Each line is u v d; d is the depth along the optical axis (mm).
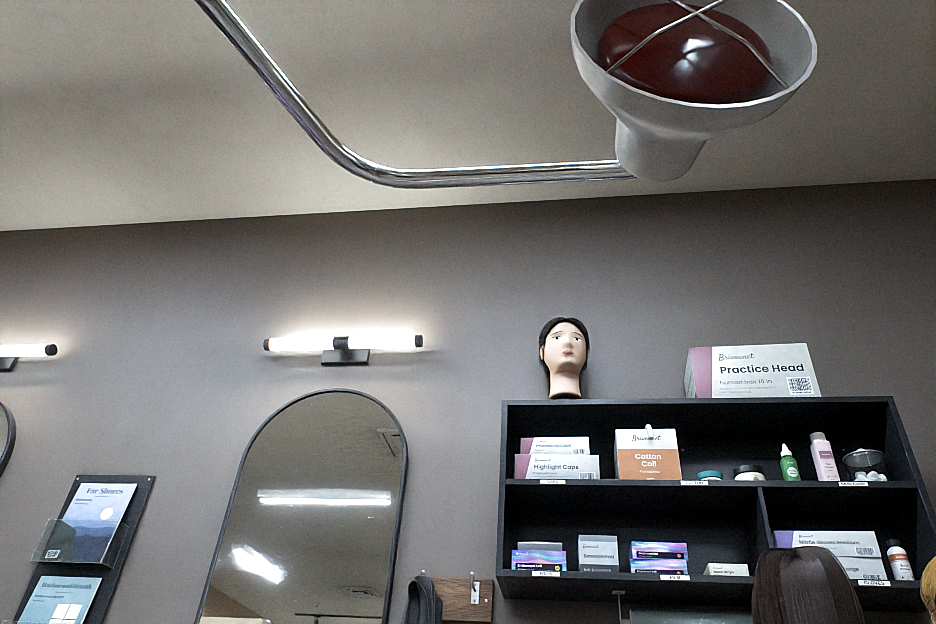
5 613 2081
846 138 2490
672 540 1922
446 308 2567
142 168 2856
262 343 2591
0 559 2195
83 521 2190
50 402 2564
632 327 2393
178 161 2810
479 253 2715
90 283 2936
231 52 2375
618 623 1819
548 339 2178
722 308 2387
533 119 2518
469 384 2346
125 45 2381
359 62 2373
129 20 2301
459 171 559
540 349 2206
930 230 2464
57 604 2039
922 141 2478
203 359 2585
